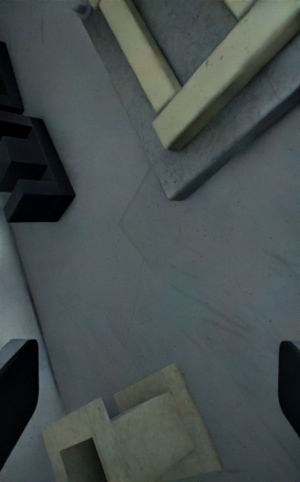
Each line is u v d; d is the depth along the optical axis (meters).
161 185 0.142
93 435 0.125
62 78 0.210
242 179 0.127
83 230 0.200
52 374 0.242
